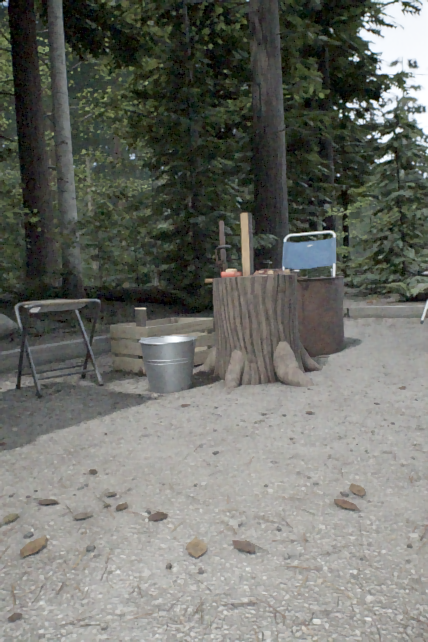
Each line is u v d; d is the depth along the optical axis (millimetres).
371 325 4100
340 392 1852
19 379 2236
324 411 1608
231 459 1227
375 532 844
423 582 702
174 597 701
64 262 5909
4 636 642
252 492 1030
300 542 826
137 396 1985
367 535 834
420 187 7336
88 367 2787
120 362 2543
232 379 2059
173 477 1135
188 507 979
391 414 1530
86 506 1003
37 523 949
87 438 1465
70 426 1608
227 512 948
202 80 6640
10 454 1364
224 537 857
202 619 652
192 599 694
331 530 859
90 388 2199
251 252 2282
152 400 1889
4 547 867
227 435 1419
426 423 1421
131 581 745
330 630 618
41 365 2966
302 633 616
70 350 3144
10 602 712
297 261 4873
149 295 7058
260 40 7897
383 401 1688
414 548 788
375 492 997
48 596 720
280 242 8070
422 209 6523
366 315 4814
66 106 5836
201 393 1972
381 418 1495
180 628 637
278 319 2095
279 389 1961
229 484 1078
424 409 1563
